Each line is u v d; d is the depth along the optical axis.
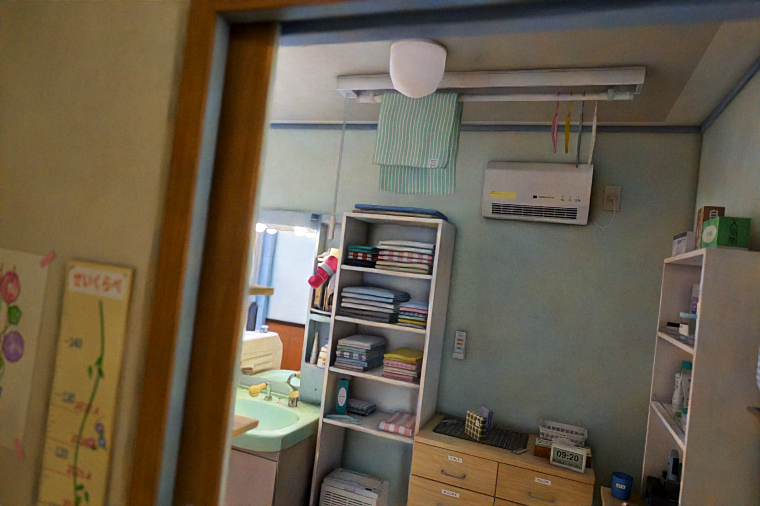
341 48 1.990
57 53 1.044
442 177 2.160
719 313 1.380
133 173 0.948
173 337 0.876
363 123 3.031
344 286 2.750
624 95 1.892
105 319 0.937
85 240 0.982
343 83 2.271
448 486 2.292
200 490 0.907
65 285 0.994
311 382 2.913
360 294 2.645
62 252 1.002
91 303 0.952
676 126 2.442
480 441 2.374
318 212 3.131
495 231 2.734
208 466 0.904
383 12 0.884
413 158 2.160
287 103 2.803
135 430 0.907
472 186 2.795
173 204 0.895
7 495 1.015
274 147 3.277
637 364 2.449
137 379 0.913
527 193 2.556
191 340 0.919
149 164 0.935
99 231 0.970
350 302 2.673
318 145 3.161
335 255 2.908
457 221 2.812
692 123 2.380
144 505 0.876
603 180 2.556
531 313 2.640
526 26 0.818
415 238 2.886
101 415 0.926
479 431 2.364
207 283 0.930
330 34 0.929
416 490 2.344
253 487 2.423
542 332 2.615
